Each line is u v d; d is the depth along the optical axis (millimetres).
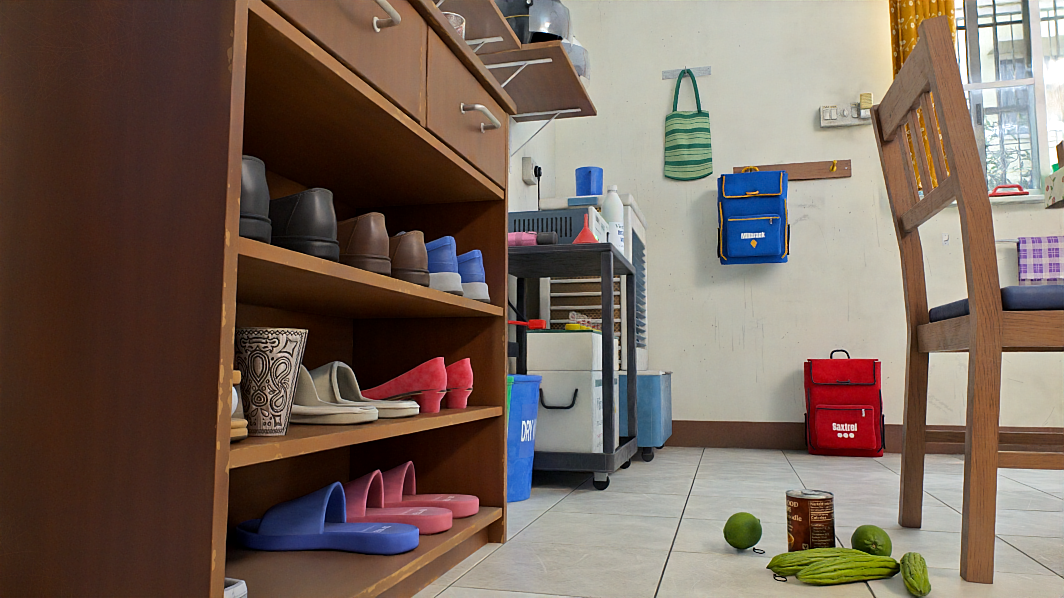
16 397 662
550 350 2007
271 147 1084
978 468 1119
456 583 1100
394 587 980
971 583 1104
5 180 689
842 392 2736
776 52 3098
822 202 2994
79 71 679
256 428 745
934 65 1189
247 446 656
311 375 1060
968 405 1151
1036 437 1460
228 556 1000
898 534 1433
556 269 2336
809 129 3034
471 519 1249
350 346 1459
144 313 635
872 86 2986
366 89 881
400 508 1205
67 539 633
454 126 1154
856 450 2708
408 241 1054
